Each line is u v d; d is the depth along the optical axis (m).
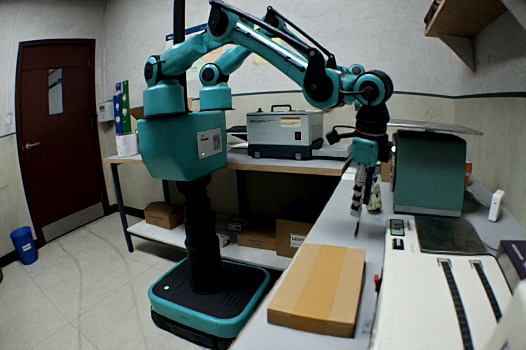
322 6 1.493
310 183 1.885
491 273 0.265
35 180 1.954
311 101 0.515
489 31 0.588
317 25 1.551
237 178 2.040
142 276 1.731
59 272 1.655
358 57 1.511
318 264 0.441
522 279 0.190
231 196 2.194
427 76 1.354
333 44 1.550
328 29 1.531
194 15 1.883
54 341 0.973
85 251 2.022
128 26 2.200
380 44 1.424
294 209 1.630
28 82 1.698
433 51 1.284
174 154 0.921
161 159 0.948
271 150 1.366
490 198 0.716
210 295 1.203
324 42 1.570
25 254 1.637
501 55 0.548
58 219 2.231
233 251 1.651
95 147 2.624
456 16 0.631
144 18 2.094
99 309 1.338
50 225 2.133
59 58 1.975
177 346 1.139
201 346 1.151
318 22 1.541
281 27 0.983
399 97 1.475
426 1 1.180
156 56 0.797
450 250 0.394
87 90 2.414
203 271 1.193
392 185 0.717
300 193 1.937
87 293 1.470
